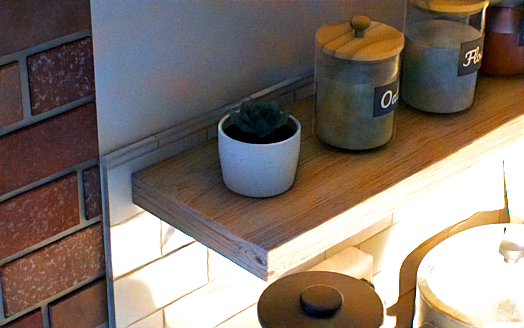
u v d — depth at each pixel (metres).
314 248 1.240
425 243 1.854
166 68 1.316
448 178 1.389
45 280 1.301
